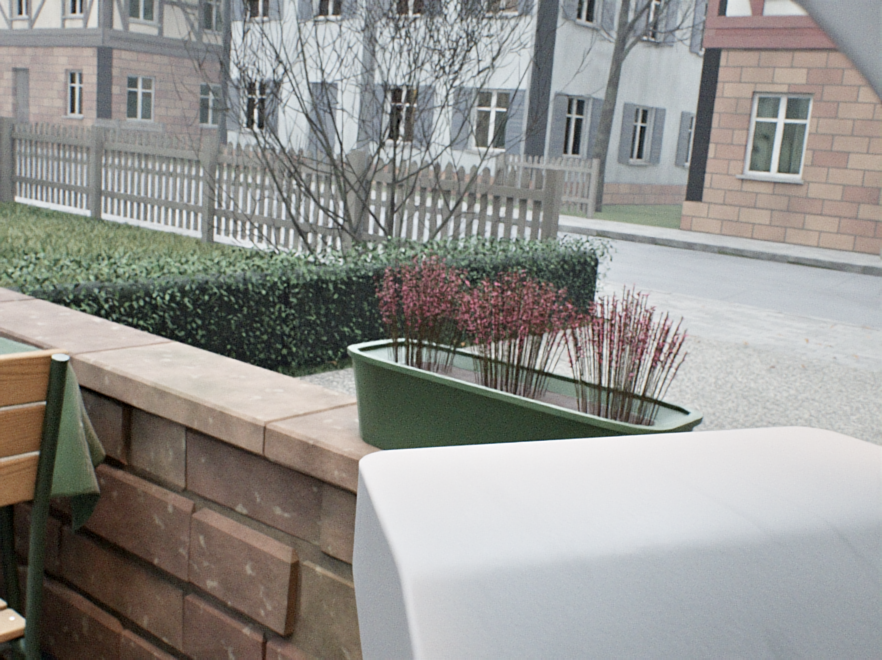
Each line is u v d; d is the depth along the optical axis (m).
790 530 0.089
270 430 1.594
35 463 1.360
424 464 0.098
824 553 0.087
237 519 1.737
